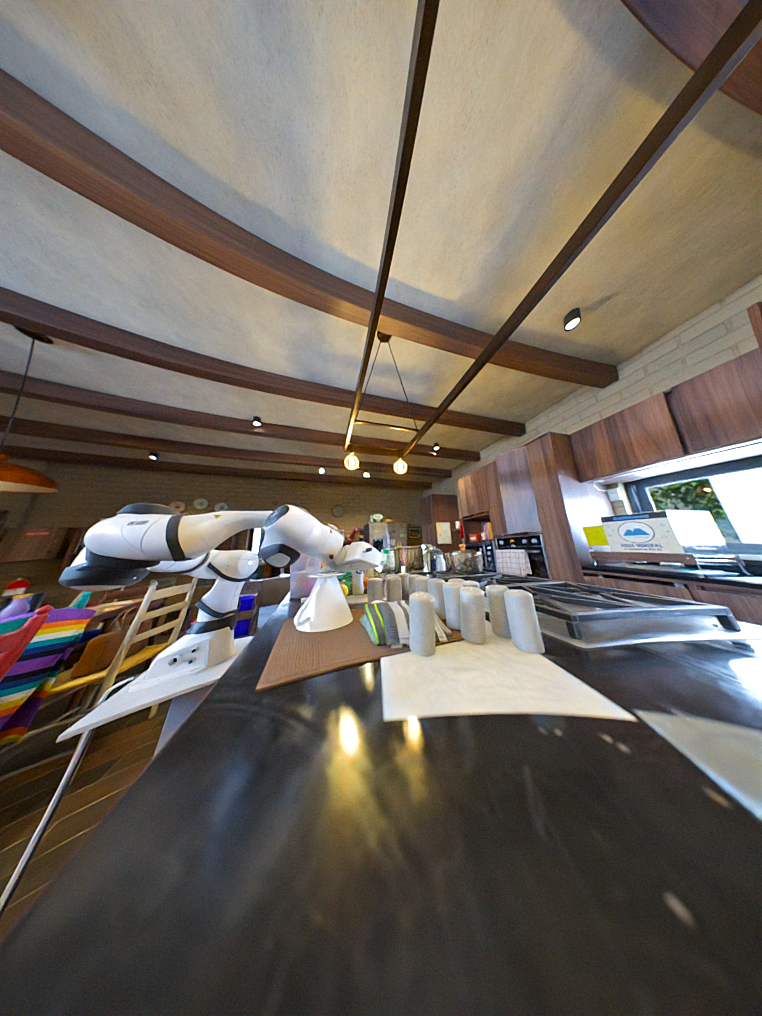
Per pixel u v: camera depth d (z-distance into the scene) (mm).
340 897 143
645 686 317
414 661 350
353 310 1491
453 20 980
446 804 174
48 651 1244
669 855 169
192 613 4148
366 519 5562
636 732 245
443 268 1452
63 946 156
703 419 1636
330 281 1435
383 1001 124
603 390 2381
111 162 1171
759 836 190
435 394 2496
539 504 2269
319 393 2248
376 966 129
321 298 1429
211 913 148
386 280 740
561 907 144
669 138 618
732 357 1828
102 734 1753
